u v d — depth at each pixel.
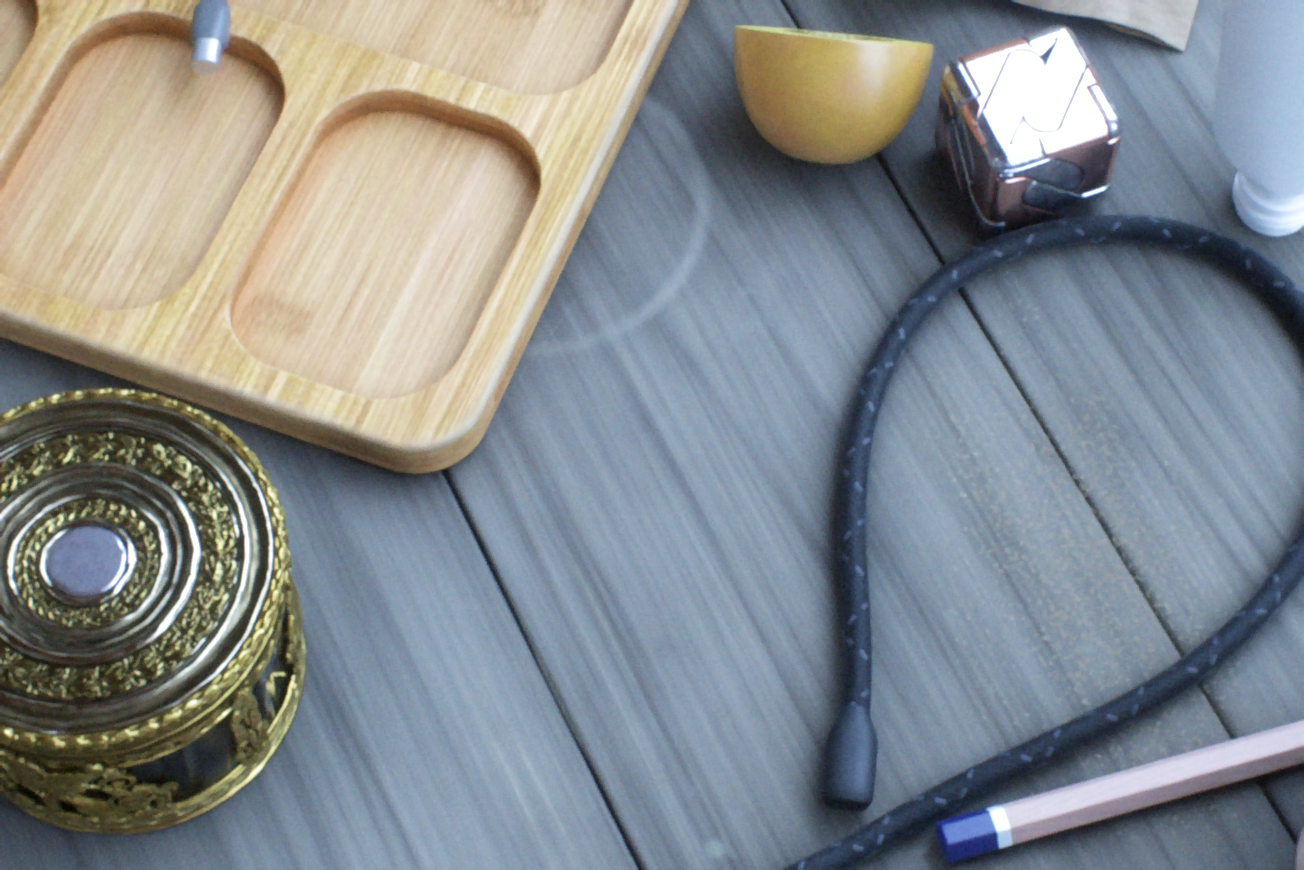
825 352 0.829
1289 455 0.811
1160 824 0.760
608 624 0.789
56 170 0.854
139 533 0.733
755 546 0.800
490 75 0.868
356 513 0.807
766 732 0.774
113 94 0.867
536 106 0.850
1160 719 0.774
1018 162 0.811
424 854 0.759
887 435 0.816
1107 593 0.792
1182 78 0.872
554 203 0.834
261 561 0.729
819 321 0.834
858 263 0.843
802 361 0.828
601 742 0.773
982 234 0.847
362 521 0.805
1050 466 0.810
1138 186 0.854
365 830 0.762
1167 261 0.842
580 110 0.849
